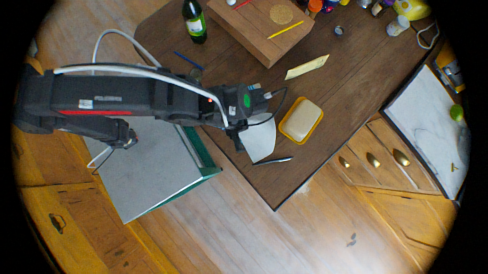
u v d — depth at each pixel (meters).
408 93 0.666
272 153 0.657
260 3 0.660
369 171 1.081
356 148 1.026
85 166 1.355
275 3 0.661
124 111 0.283
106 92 0.265
